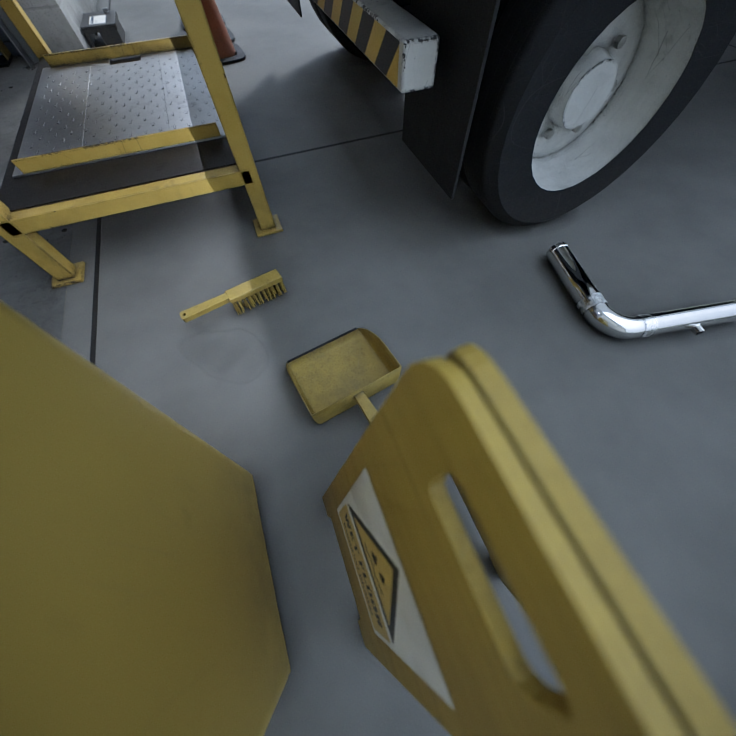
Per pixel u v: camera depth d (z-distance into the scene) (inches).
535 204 36.99
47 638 6.45
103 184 32.92
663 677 3.25
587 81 29.40
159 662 9.21
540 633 4.14
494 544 4.67
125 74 45.37
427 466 6.19
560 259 35.53
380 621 14.11
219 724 11.02
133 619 8.78
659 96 31.65
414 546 7.89
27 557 6.57
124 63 47.25
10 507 6.56
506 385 4.77
